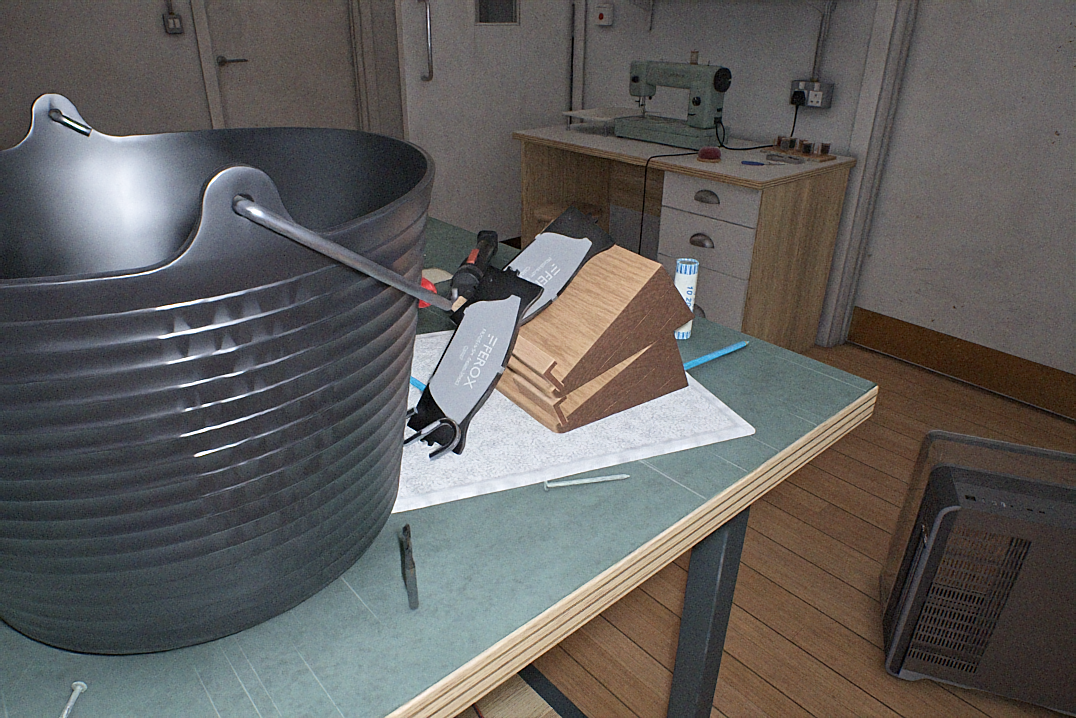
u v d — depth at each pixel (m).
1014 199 2.258
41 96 0.461
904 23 2.305
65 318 0.241
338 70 4.373
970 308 2.459
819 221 2.485
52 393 0.256
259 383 0.295
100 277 0.237
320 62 4.281
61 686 0.350
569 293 0.585
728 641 1.495
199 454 0.295
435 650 0.376
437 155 3.090
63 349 0.247
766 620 1.547
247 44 3.969
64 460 0.274
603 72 3.287
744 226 2.248
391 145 0.461
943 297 2.519
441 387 0.549
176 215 0.524
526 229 3.131
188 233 0.530
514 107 3.276
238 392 0.290
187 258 0.248
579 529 0.466
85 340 0.248
